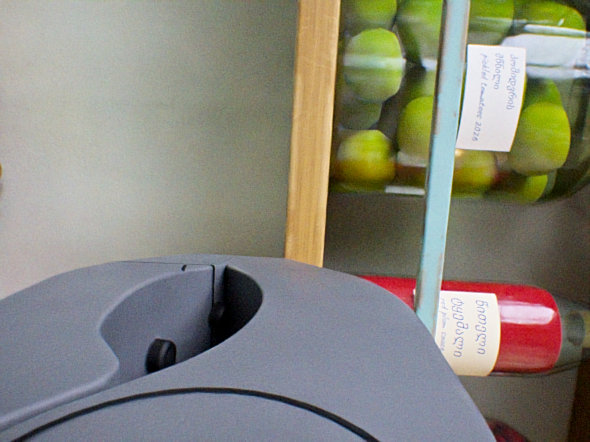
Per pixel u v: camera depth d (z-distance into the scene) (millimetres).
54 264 509
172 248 505
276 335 61
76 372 50
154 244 505
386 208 498
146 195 498
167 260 104
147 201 498
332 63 228
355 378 52
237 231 503
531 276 508
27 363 51
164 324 86
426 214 241
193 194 497
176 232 503
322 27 225
